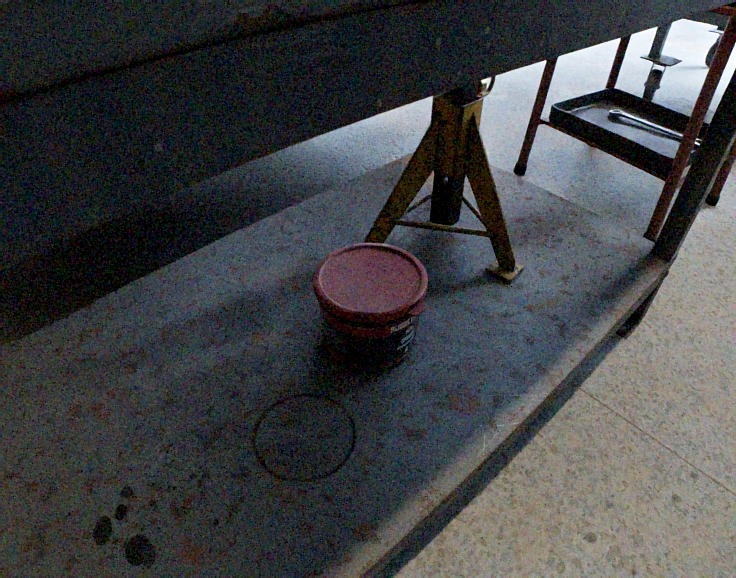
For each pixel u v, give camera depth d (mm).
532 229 691
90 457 430
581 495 538
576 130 929
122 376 499
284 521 392
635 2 180
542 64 1690
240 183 1040
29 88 65
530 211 726
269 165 1098
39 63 64
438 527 516
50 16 62
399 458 435
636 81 1598
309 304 579
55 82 67
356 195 754
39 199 75
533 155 1143
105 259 854
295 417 466
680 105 1444
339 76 105
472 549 497
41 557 362
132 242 890
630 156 857
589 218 715
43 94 68
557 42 157
